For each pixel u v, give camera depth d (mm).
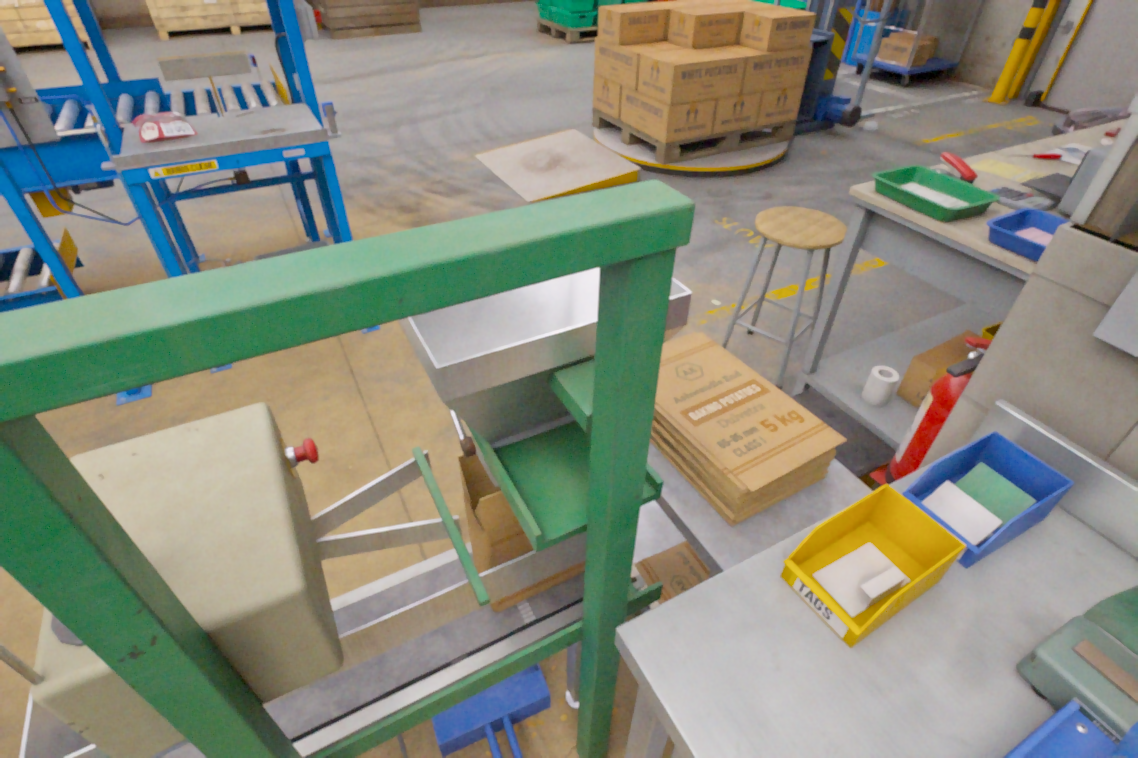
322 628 664
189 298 365
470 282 425
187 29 8308
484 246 420
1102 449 809
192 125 2248
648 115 4051
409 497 1931
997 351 895
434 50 7317
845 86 6069
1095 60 5080
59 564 406
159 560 632
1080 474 806
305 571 643
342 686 1070
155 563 629
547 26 8255
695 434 1141
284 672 673
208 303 360
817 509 1134
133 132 2180
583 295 971
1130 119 698
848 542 790
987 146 4648
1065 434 845
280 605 606
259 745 645
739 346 2581
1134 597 732
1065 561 773
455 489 1958
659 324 555
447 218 3573
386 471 2017
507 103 5511
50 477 382
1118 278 737
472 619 1169
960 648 683
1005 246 1360
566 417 941
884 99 5694
